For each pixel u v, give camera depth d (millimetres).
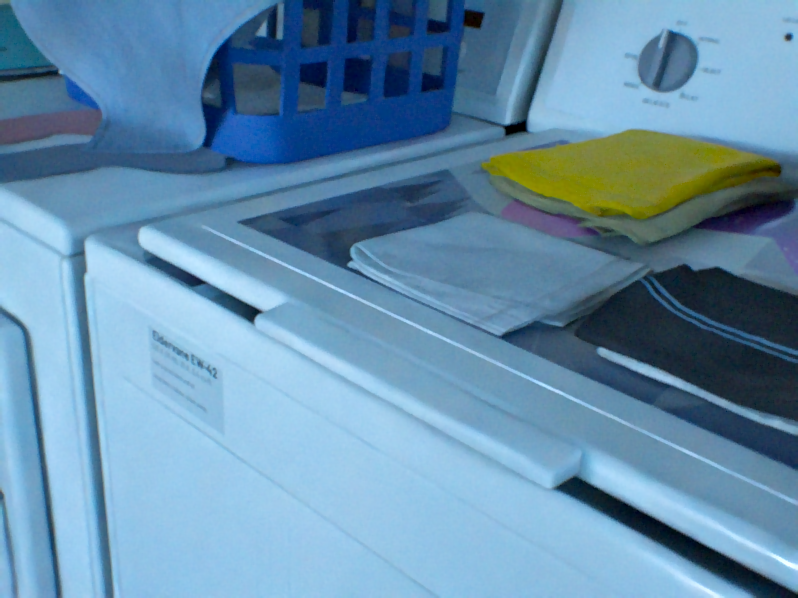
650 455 447
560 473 438
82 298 785
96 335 762
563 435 462
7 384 854
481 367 520
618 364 524
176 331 666
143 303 688
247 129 899
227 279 630
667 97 973
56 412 858
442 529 514
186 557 742
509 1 1109
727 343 521
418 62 995
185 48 863
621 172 795
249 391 617
